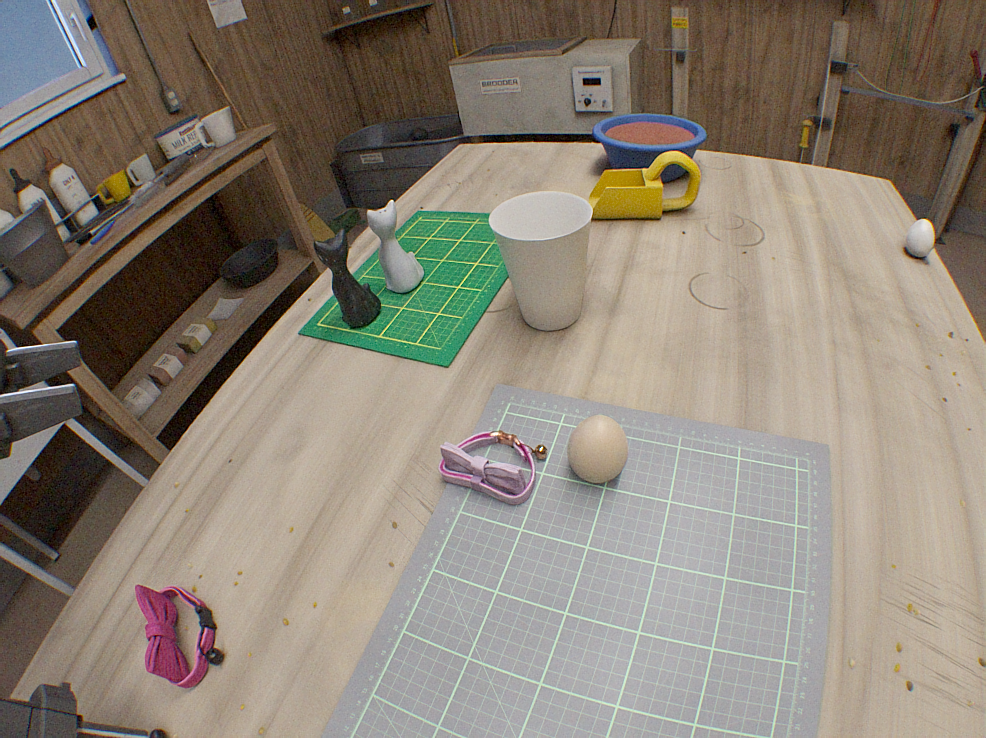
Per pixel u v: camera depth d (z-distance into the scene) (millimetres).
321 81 2412
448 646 274
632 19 1834
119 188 1392
